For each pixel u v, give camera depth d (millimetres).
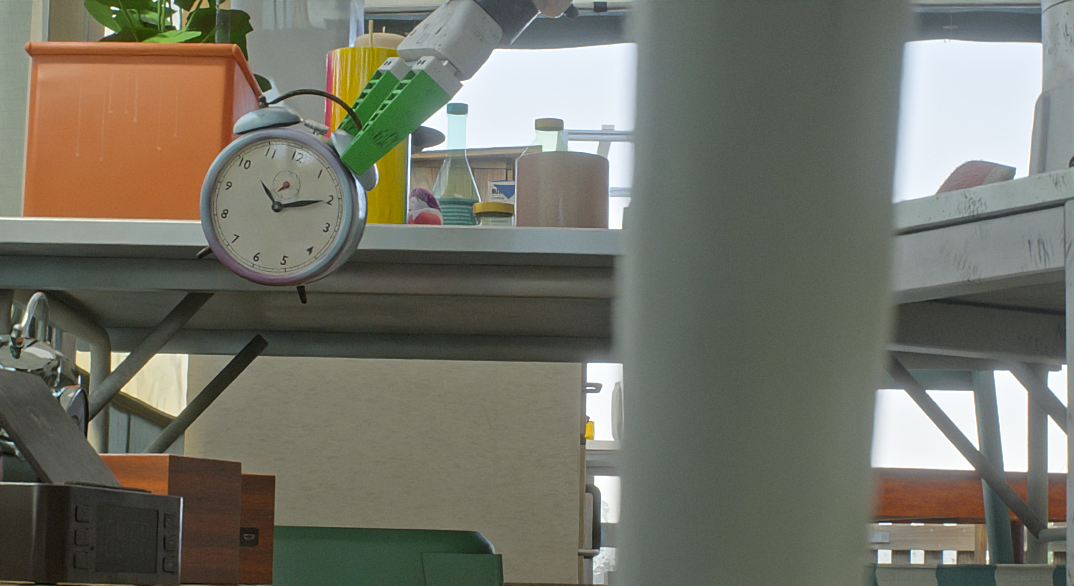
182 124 1858
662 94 124
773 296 125
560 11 1612
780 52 120
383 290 1831
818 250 124
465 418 3025
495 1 1587
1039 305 1475
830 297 126
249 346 2310
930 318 1443
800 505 130
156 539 1034
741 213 124
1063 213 1079
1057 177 1082
